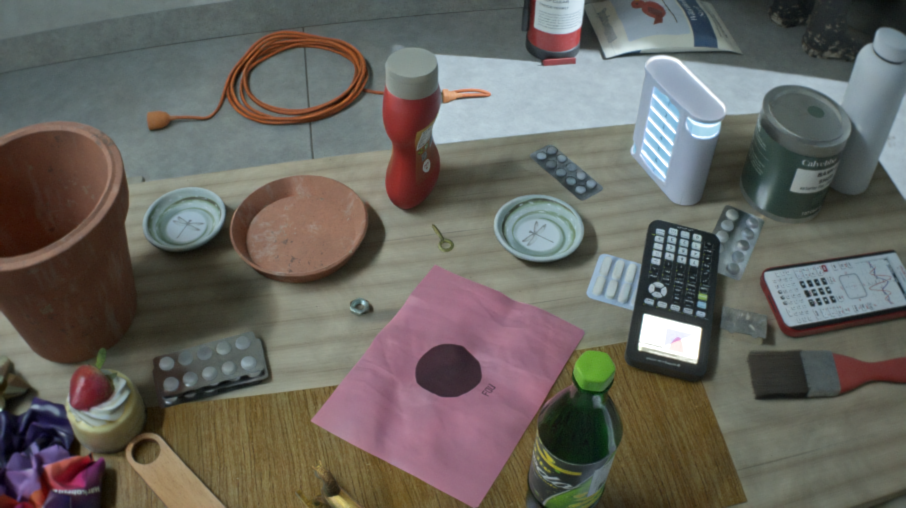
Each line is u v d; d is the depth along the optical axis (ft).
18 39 7.754
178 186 3.407
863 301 2.991
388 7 8.359
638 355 2.820
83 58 8.092
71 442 2.621
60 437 2.576
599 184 3.432
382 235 3.244
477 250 3.201
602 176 3.465
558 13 7.583
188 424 2.689
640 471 2.603
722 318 2.936
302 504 2.520
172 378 2.751
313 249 3.169
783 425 2.708
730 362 2.878
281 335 2.939
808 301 2.992
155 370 2.788
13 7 7.484
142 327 2.946
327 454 2.636
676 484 2.570
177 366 2.802
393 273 3.125
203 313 2.993
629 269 3.119
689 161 3.202
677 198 3.347
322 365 2.863
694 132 3.109
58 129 2.722
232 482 2.560
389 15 8.429
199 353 2.824
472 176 3.454
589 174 3.471
